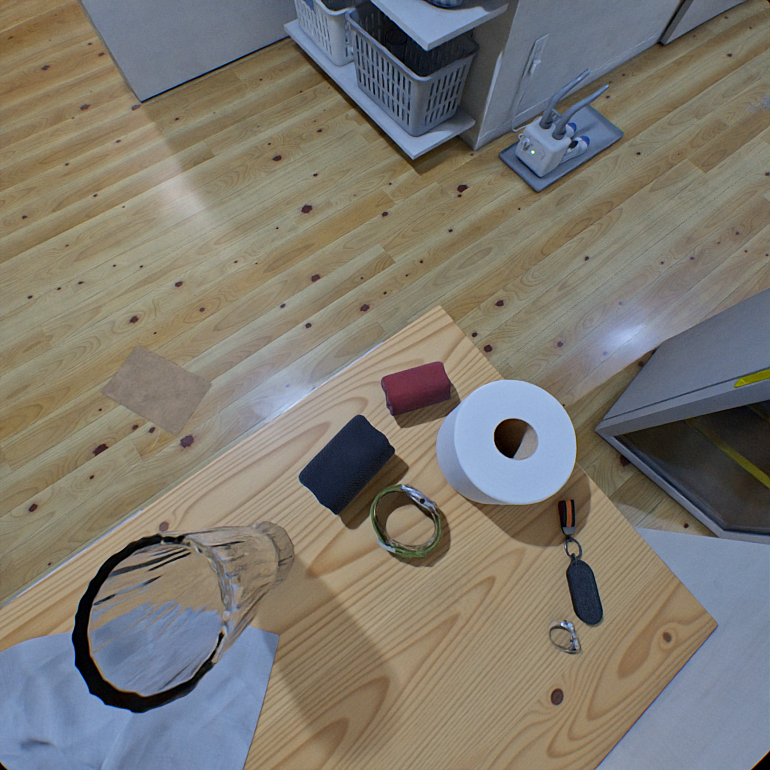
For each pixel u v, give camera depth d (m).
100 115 1.623
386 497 0.405
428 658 0.360
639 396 1.131
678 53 1.850
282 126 1.631
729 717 0.301
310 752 0.336
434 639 0.365
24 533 1.107
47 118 1.609
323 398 0.437
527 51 1.329
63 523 1.117
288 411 0.431
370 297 1.379
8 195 1.480
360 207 1.505
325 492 0.352
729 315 1.048
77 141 1.575
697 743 0.301
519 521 0.401
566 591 0.381
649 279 1.437
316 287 1.386
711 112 1.728
